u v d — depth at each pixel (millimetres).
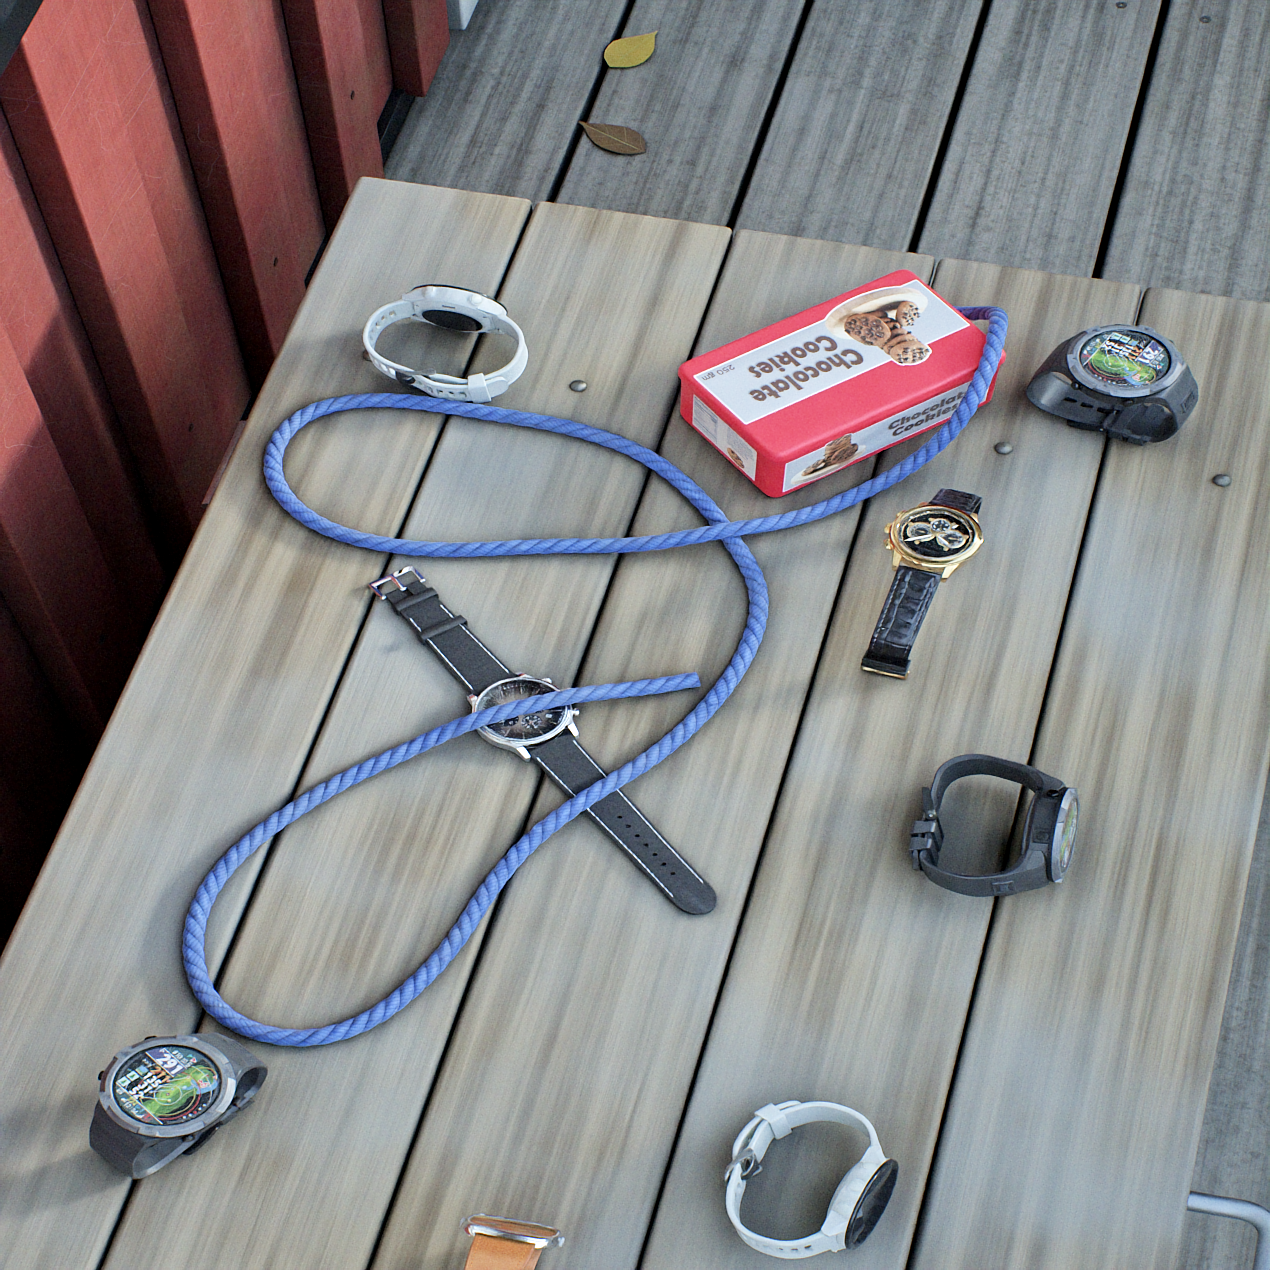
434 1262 1091
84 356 1497
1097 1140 1117
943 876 1158
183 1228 1099
